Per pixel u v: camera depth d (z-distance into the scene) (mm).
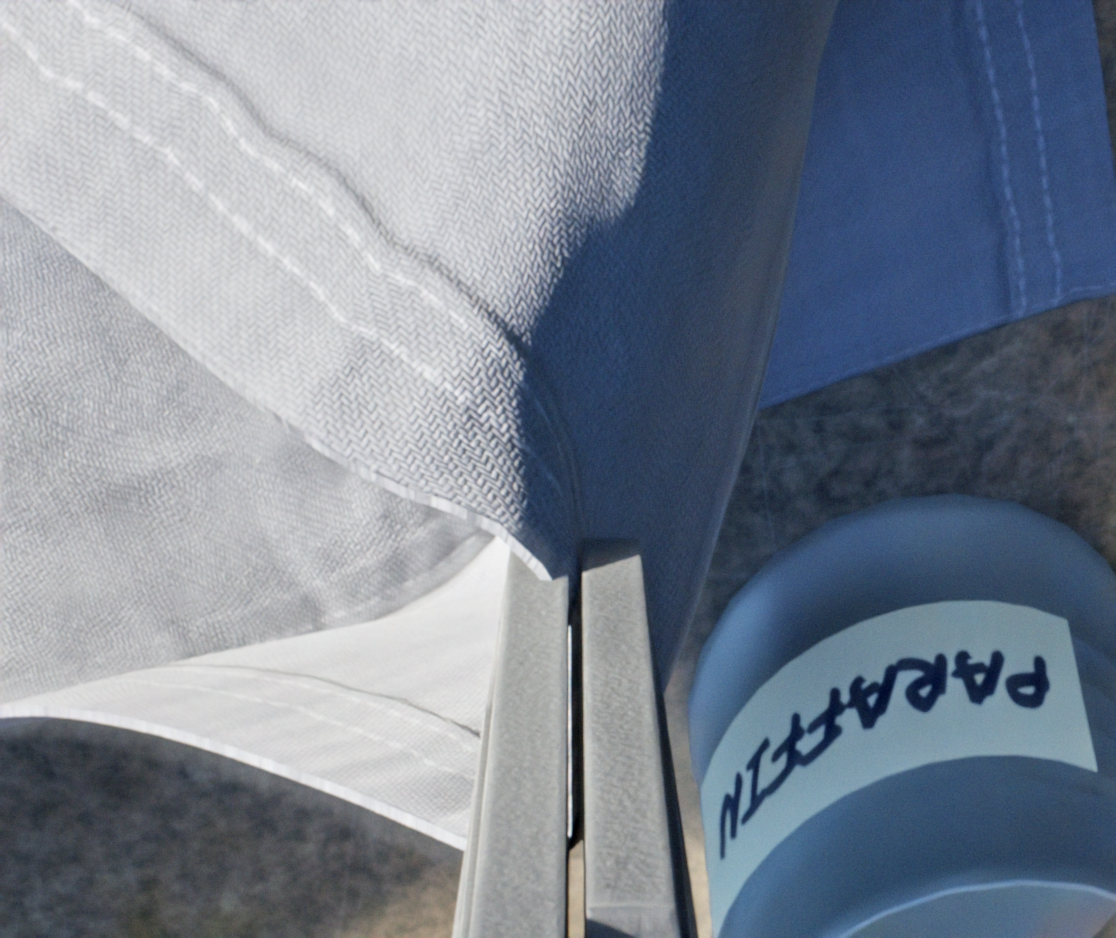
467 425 185
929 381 346
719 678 364
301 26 202
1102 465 362
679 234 204
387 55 200
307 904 389
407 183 195
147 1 205
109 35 204
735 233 211
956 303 335
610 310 198
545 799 135
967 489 360
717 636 366
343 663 241
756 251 218
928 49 305
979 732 334
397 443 183
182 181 196
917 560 353
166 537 314
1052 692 342
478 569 332
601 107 199
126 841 373
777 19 214
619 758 142
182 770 366
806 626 353
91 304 308
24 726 355
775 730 345
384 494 330
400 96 198
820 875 328
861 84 303
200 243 193
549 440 189
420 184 195
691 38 205
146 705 231
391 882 389
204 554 316
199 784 368
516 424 187
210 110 200
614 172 200
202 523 318
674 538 208
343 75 200
